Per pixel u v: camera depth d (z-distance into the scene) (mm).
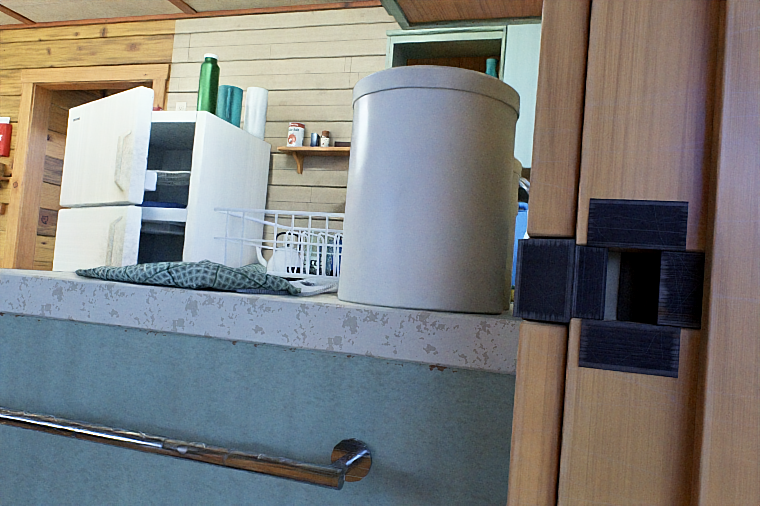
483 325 437
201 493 494
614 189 215
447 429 438
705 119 208
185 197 3416
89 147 2698
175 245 3414
